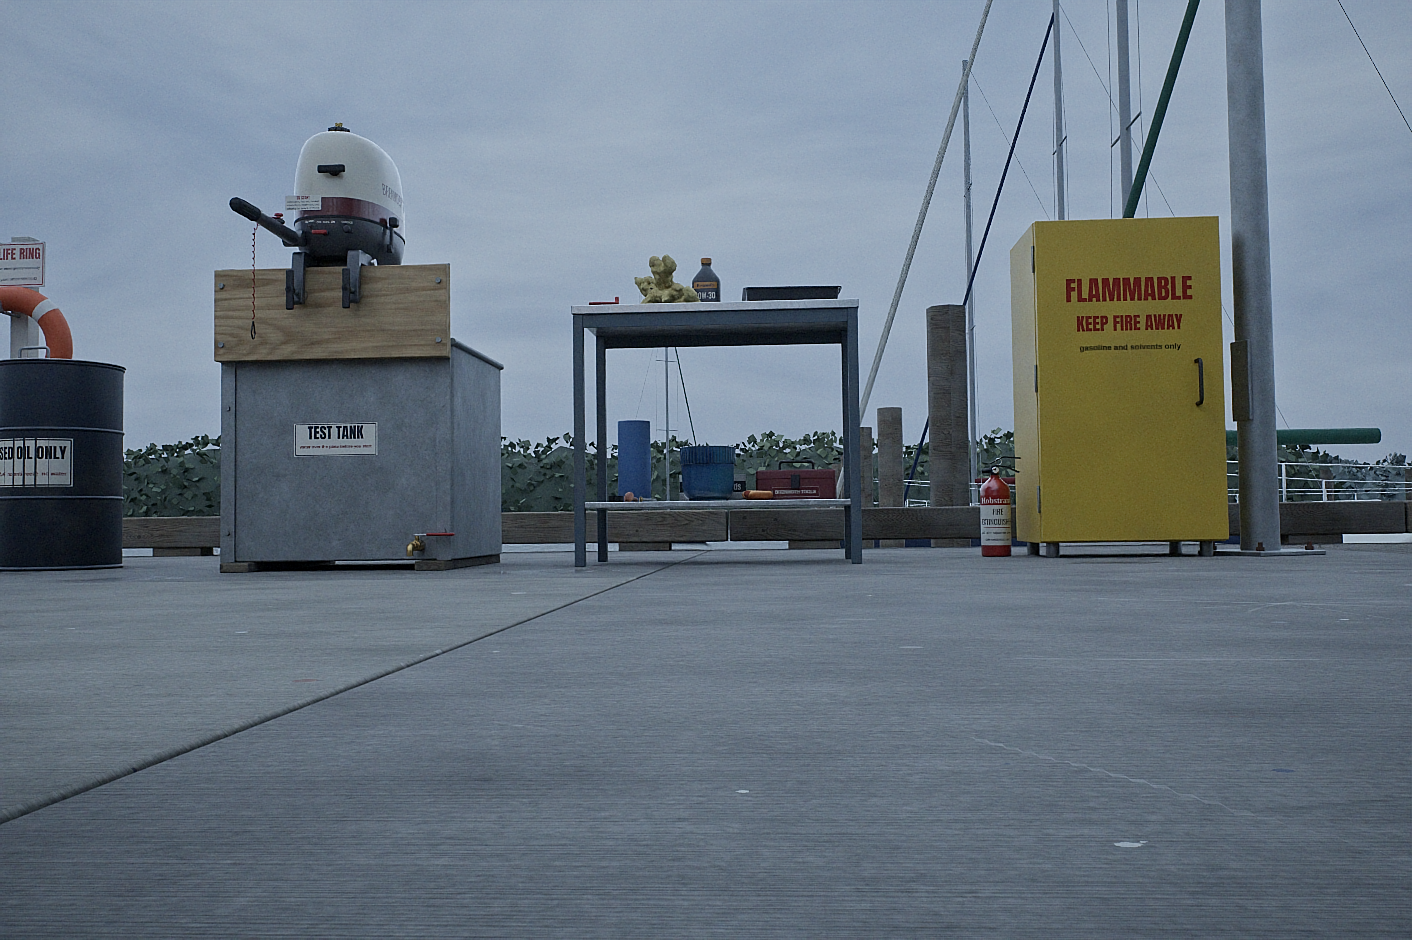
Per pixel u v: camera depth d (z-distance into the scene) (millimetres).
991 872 476
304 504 3753
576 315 3878
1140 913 424
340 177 3696
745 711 885
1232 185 4187
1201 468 4017
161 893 462
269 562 3869
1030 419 4206
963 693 962
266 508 3761
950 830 540
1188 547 5197
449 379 3731
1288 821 549
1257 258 4124
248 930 419
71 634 1606
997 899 442
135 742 789
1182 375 4034
